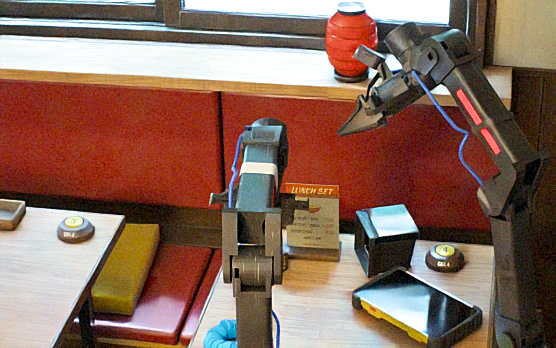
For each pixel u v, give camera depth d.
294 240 2.466
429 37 1.957
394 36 2.021
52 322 2.273
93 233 2.551
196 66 2.755
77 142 2.977
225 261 1.757
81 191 3.048
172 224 3.090
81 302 2.358
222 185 2.974
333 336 2.225
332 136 2.840
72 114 2.940
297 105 2.816
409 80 2.024
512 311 2.008
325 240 2.456
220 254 2.964
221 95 2.847
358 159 2.857
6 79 2.928
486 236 2.939
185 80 2.707
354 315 2.281
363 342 2.207
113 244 2.544
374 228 2.372
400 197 2.887
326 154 2.866
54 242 2.521
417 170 2.843
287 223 2.095
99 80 2.747
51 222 2.592
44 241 2.525
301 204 2.095
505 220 1.988
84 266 2.441
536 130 2.799
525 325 2.022
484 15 2.647
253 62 2.768
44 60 2.809
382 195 2.893
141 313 2.753
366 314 2.283
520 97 2.766
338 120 2.816
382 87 2.034
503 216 1.989
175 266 2.921
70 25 2.915
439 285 2.361
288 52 2.814
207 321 2.272
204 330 2.248
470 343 2.195
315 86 2.656
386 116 2.049
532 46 2.698
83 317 2.610
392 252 2.369
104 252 2.488
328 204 2.413
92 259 2.463
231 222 1.743
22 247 2.505
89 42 2.895
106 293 2.737
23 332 2.245
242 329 1.794
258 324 1.790
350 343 2.205
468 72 1.935
